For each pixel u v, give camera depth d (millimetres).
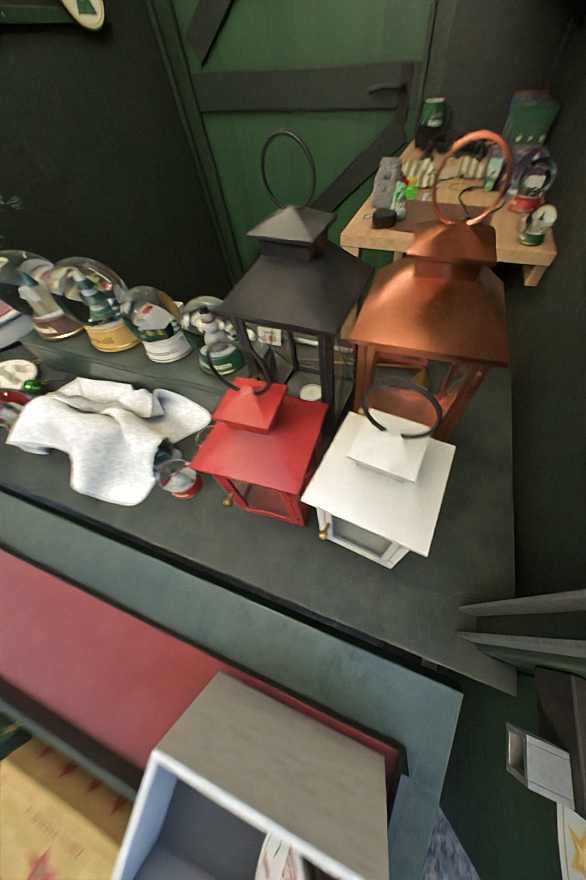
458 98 936
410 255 213
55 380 530
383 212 567
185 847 247
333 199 1279
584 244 399
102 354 457
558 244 488
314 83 1018
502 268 845
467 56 867
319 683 294
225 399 228
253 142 1226
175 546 344
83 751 306
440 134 898
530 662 203
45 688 344
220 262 1657
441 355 235
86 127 924
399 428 191
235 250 1624
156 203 1208
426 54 882
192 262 1467
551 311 444
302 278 258
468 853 291
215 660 310
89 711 329
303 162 1223
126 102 1011
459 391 270
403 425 198
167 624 336
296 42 969
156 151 1152
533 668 229
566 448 314
